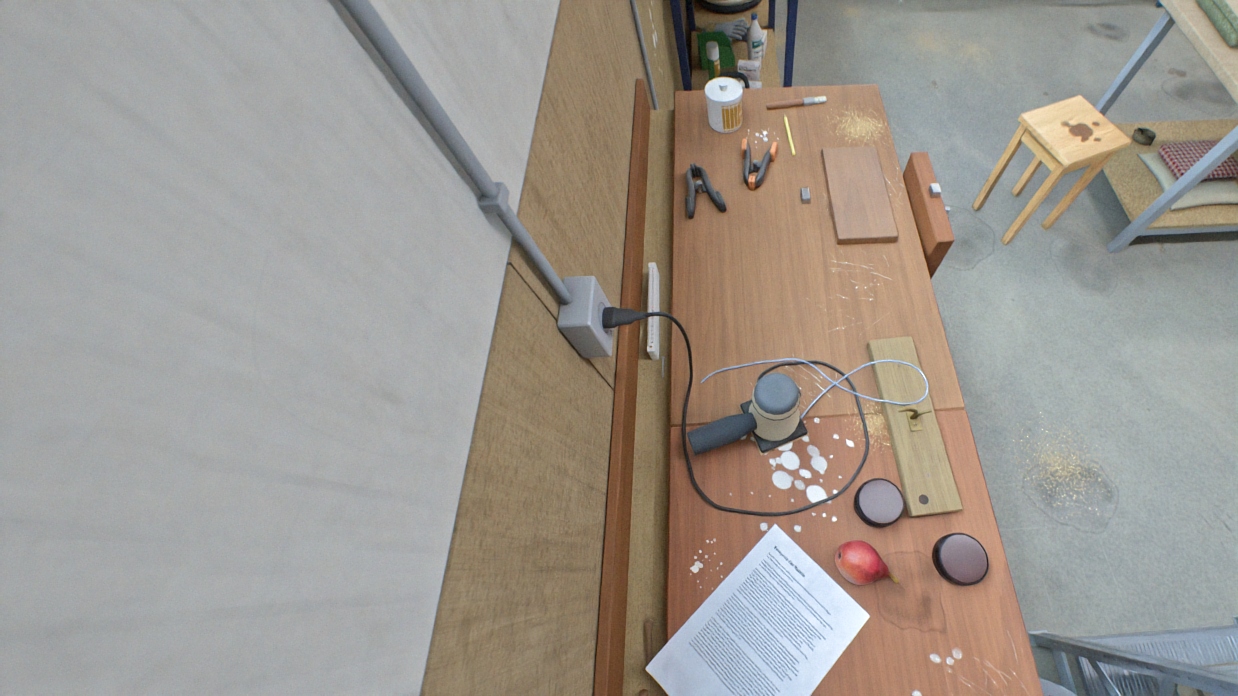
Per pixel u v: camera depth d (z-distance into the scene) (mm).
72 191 142
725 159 956
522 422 416
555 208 522
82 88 145
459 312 333
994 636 596
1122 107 2400
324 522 219
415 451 281
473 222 357
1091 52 2595
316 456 217
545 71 526
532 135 482
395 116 281
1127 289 1917
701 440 630
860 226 860
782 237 870
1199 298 1901
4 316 127
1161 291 1914
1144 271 1957
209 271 177
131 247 155
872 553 576
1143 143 2039
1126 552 1485
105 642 143
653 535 688
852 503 665
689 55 2553
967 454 697
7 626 125
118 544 147
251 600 185
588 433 586
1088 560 1474
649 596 654
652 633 635
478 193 367
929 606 610
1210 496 1562
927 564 632
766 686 570
